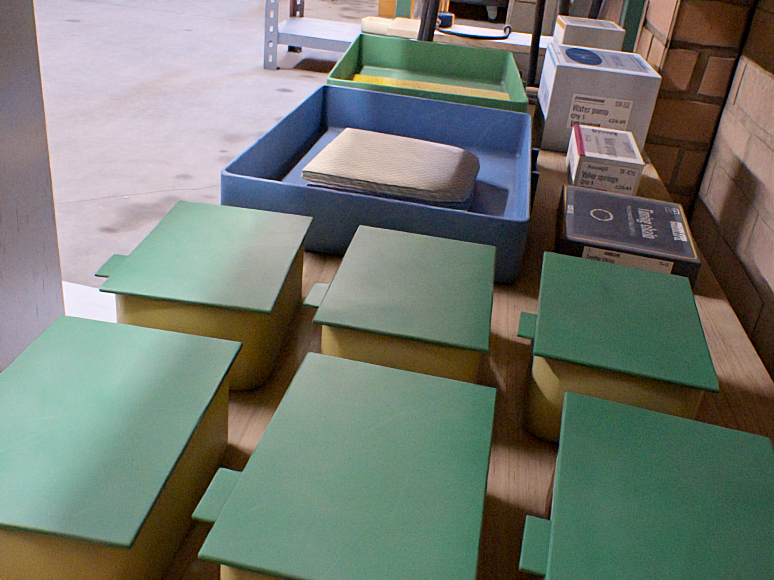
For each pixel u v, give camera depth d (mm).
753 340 960
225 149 1467
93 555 290
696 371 429
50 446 322
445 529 303
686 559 302
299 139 877
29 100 630
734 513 329
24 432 328
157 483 310
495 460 442
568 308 480
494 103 977
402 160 789
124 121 1557
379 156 793
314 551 287
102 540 281
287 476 321
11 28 592
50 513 290
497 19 3296
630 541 308
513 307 611
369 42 1301
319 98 939
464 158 817
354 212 634
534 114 1140
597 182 841
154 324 455
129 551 296
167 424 343
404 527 302
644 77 952
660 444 366
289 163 841
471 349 429
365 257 516
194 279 465
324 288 473
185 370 380
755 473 354
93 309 882
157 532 319
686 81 1202
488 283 500
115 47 2146
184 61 2080
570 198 762
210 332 454
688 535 314
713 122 1224
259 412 460
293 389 376
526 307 613
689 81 1201
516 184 856
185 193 1251
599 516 319
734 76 1181
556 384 439
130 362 382
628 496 331
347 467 330
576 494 329
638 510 324
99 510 294
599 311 481
